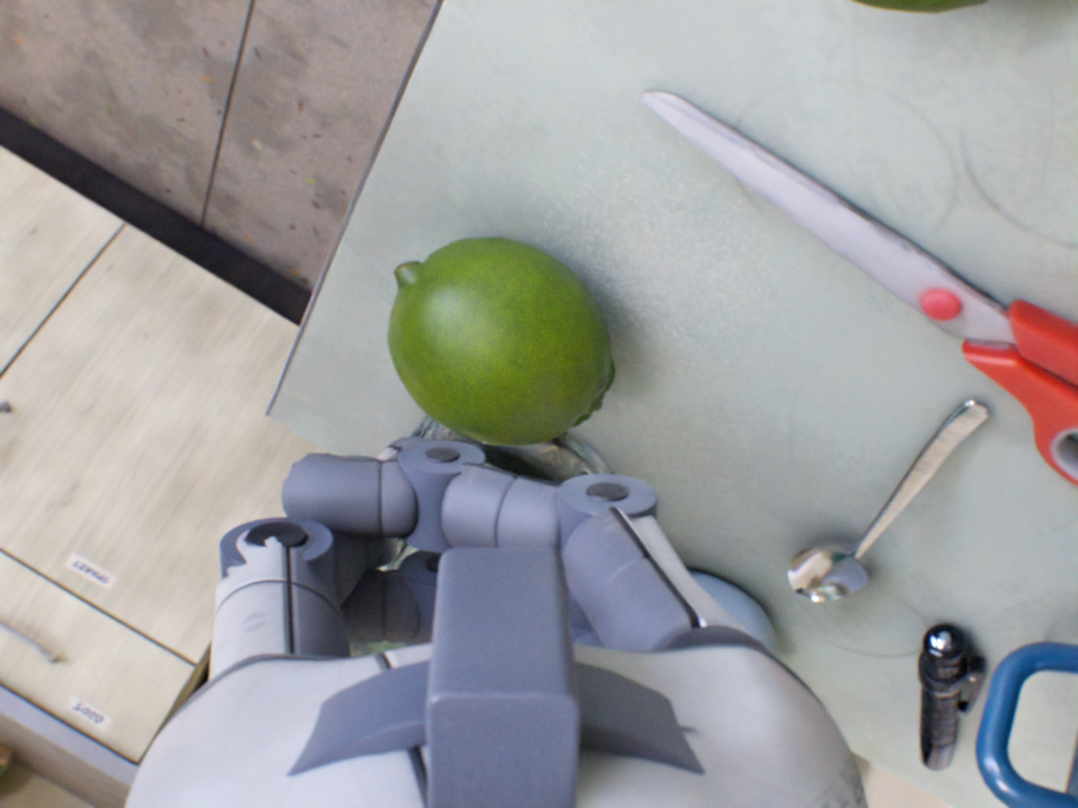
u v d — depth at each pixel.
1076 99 0.252
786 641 0.514
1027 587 0.407
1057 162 0.267
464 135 0.343
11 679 1.613
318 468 0.216
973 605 0.431
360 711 0.127
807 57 0.274
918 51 0.260
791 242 0.324
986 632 0.442
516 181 0.350
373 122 1.690
